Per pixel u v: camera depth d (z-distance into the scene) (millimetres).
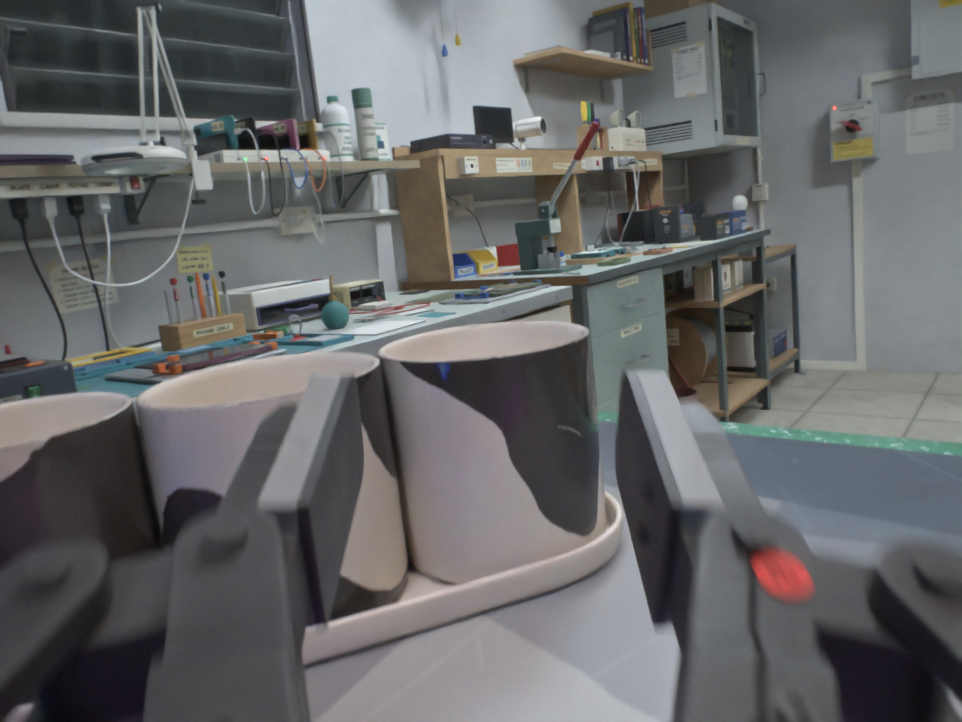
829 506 440
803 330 3836
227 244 1829
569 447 375
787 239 3792
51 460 297
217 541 84
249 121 1675
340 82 2103
